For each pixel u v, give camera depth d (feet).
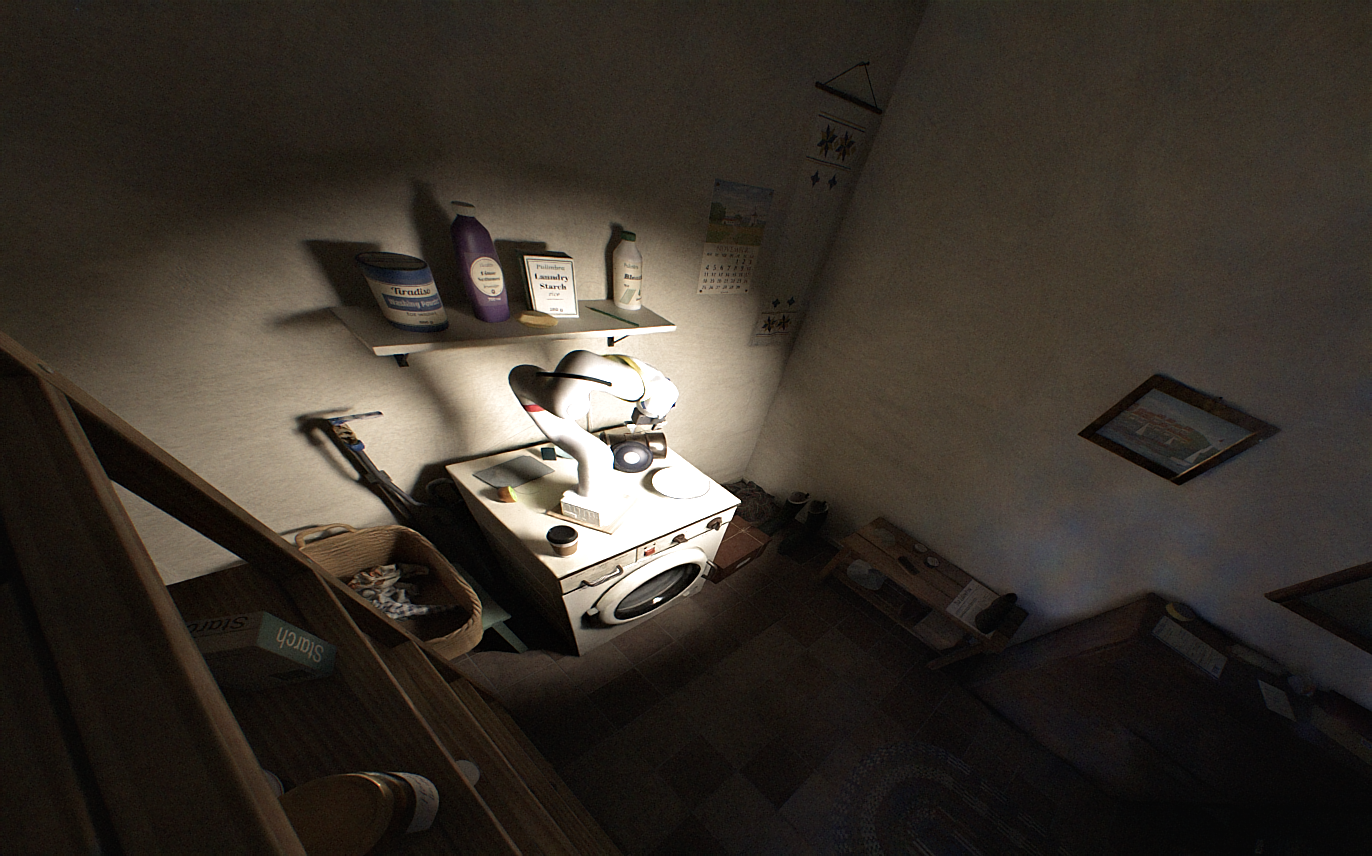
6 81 1.590
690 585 5.400
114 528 0.695
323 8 1.864
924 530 6.478
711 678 5.643
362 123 2.177
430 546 3.861
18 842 0.449
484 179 2.637
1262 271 3.133
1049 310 4.051
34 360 0.901
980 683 6.161
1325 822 5.055
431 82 2.210
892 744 5.582
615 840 4.233
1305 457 3.514
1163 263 3.422
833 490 7.254
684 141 3.158
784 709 5.584
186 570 3.391
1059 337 4.116
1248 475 3.798
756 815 4.673
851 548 6.122
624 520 3.814
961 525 6.006
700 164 3.358
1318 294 3.032
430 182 2.501
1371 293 2.894
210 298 2.329
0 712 0.514
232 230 2.192
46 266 1.945
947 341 4.782
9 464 0.724
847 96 3.614
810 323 5.763
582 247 3.305
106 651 0.579
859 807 4.959
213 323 2.411
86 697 0.541
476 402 3.785
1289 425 3.472
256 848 0.486
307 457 3.280
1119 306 3.726
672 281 4.043
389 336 2.583
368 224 2.480
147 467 1.095
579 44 2.430
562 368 2.470
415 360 3.208
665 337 4.534
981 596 6.026
